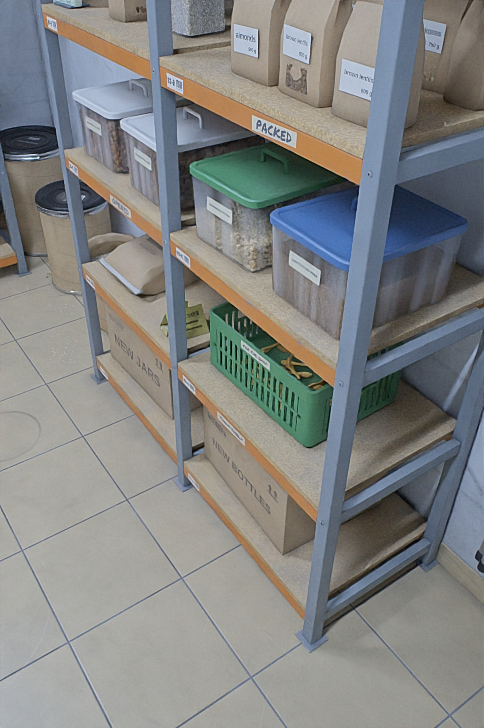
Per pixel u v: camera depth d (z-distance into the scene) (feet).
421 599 5.816
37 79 10.368
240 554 6.167
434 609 5.741
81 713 5.031
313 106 3.477
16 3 9.655
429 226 3.938
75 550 6.185
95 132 5.928
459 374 5.102
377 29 2.988
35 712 5.034
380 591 5.875
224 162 4.696
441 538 5.910
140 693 5.153
